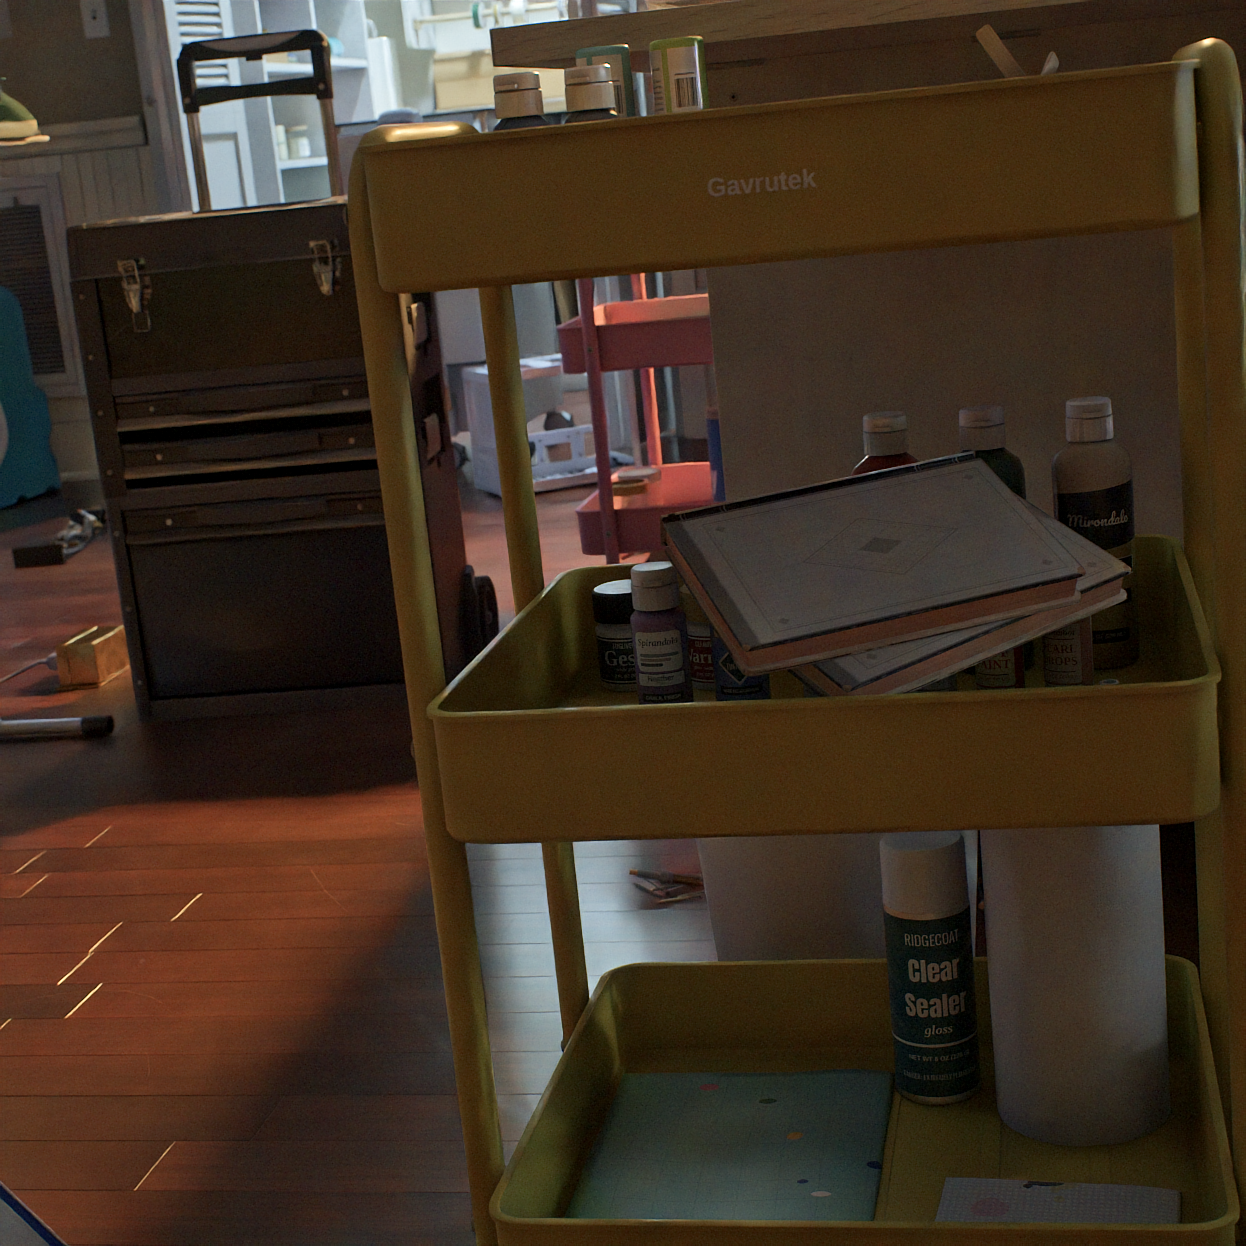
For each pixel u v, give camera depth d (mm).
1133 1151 1295
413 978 2049
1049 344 1892
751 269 1927
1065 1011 1287
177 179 5300
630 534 3297
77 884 2424
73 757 2968
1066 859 1264
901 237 981
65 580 4318
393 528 1114
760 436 1963
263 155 5650
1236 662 1046
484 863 2356
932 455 1937
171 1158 1723
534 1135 1252
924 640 1113
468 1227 1565
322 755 2851
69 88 5552
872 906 1627
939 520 1173
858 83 1869
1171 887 2084
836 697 1041
